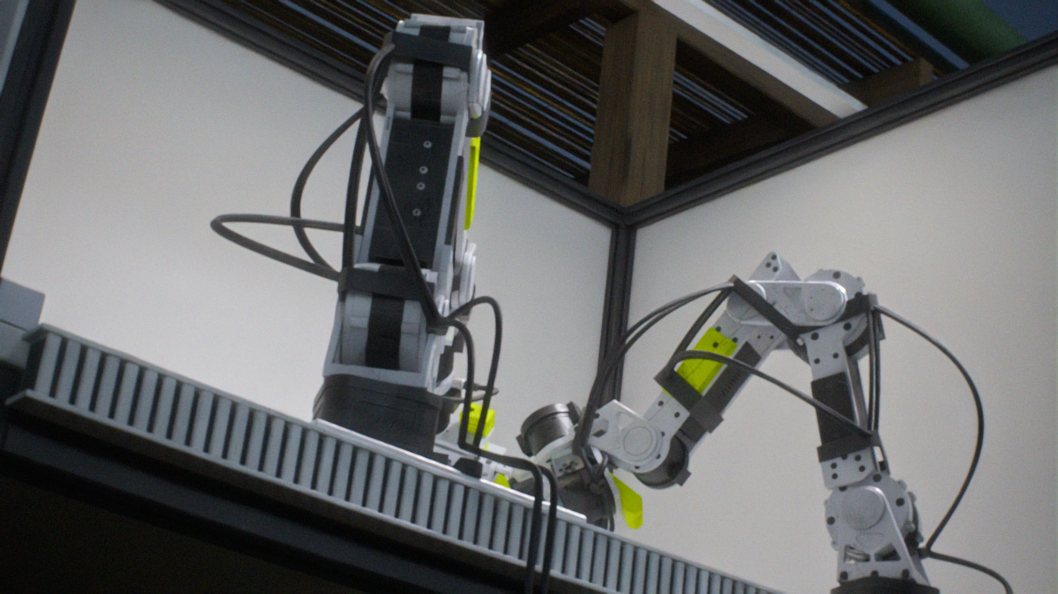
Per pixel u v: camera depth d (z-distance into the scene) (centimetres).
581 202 261.0
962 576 193.0
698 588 117.5
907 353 212.9
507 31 346.1
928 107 224.1
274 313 221.6
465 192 148.0
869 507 155.8
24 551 133.3
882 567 152.9
